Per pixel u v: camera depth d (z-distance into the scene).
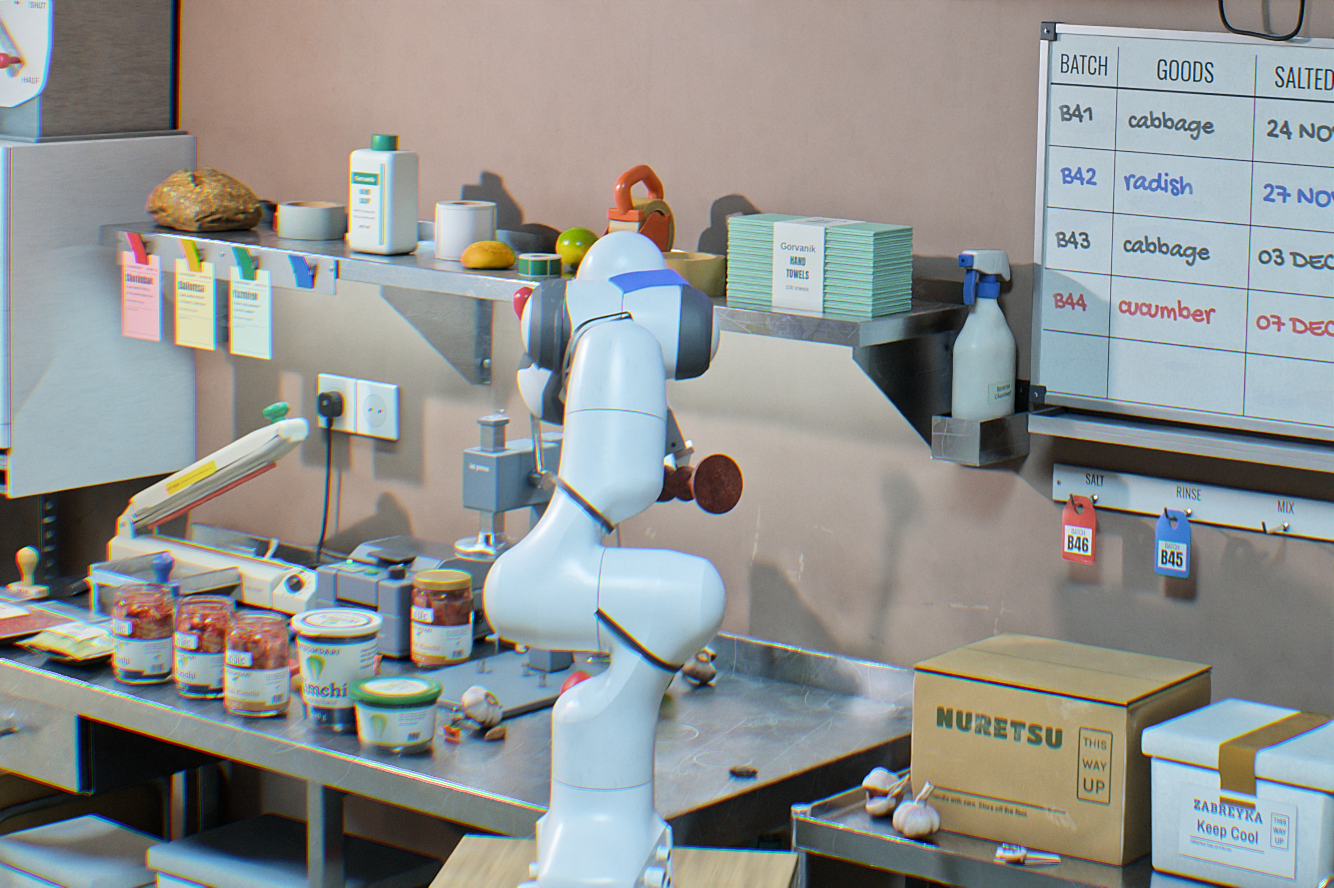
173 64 4.971
